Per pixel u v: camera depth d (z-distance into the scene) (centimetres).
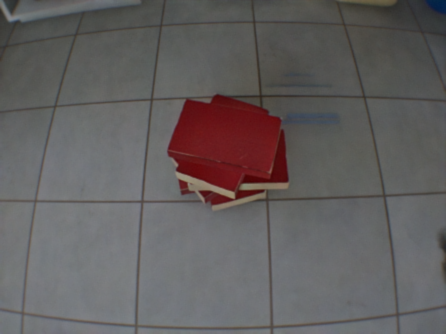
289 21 98.7
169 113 87.0
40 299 69.6
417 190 76.4
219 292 69.8
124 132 85.4
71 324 67.5
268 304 68.4
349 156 80.6
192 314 68.1
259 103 87.2
